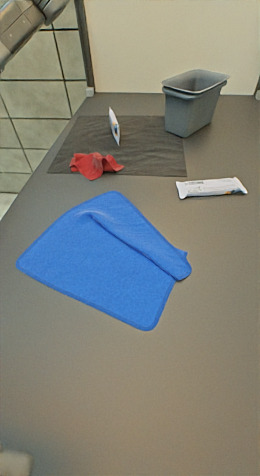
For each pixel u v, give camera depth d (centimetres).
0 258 42.8
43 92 123.4
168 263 40.0
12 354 31.8
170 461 24.4
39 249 43.8
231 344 31.9
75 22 99.7
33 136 144.3
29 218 49.6
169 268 39.3
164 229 46.5
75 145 70.0
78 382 29.4
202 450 24.9
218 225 46.8
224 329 33.3
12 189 181.8
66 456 24.9
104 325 34.2
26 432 26.3
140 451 25.0
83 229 46.9
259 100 90.9
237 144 68.2
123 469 24.1
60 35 103.7
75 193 54.8
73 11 97.0
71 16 98.3
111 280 39.0
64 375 30.0
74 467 24.3
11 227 48.0
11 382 29.6
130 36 85.5
